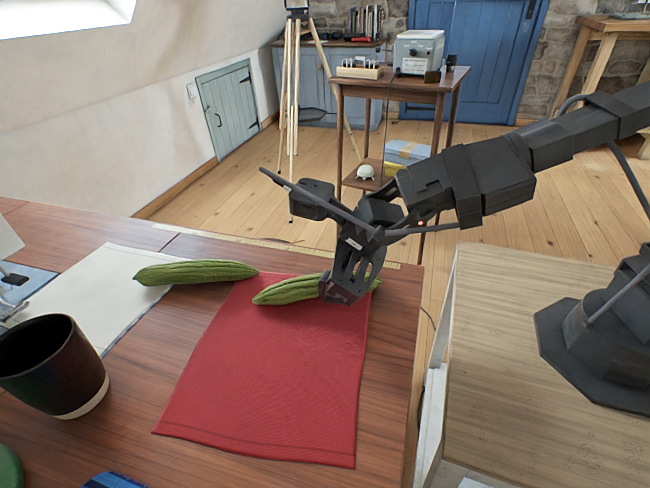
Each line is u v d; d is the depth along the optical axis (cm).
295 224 196.4
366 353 41.6
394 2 284.6
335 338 43.5
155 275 49.9
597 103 29.9
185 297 50.4
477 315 59.8
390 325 44.9
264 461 32.5
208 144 256.4
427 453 84.7
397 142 157.9
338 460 32.3
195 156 244.2
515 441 43.3
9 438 35.1
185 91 225.0
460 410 46.6
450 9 277.2
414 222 33.6
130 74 173.6
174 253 59.1
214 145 261.9
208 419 35.8
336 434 34.1
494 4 267.2
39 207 74.0
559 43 269.3
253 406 36.8
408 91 120.0
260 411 36.3
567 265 69.3
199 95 238.7
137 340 44.5
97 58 145.6
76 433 35.2
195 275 49.9
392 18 291.9
